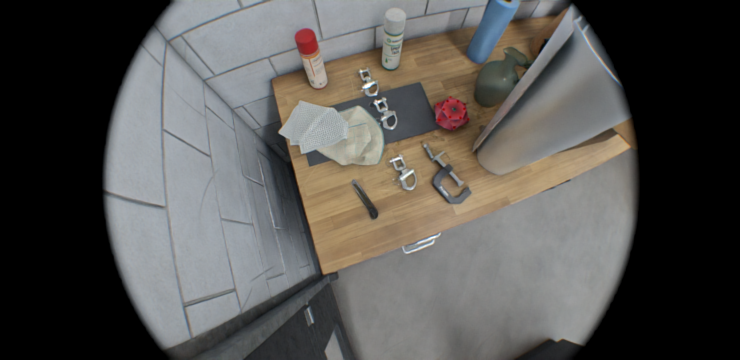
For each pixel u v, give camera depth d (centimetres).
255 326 52.6
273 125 117.2
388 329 145.4
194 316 41.4
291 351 65.6
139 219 36.2
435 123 82.3
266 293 75.0
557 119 42.4
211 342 42.4
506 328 144.6
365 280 153.2
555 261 155.4
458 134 81.5
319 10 68.2
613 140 81.9
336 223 73.7
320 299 116.1
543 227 161.7
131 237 33.1
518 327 144.6
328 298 132.2
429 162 78.9
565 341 127.9
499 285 151.9
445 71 88.3
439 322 146.4
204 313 44.6
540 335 142.6
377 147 78.8
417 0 75.6
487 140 71.0
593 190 168.7
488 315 147.1
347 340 138.8
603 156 80.0
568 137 44.4
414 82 86.9
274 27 68.2
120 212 32.0
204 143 67.0
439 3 79.3
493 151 68.0
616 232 159.8
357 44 86.8
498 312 147.4
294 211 143.5
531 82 43.6
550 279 152.3
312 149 78.7
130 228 33.5
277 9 63.0
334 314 132.2
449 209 74.9
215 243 57.6
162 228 41.5
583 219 162.9
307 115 81.5
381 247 71.9
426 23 87.1
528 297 149.5
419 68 88.5
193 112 65.0
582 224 161.9
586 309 145.6
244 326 55.9
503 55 90.9
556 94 39.5
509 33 94.3
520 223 162.5
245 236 74.8
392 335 144.5
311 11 67.6
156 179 43.6
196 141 62.9
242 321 55.9
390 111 81.6
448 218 74.2
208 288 48.9
